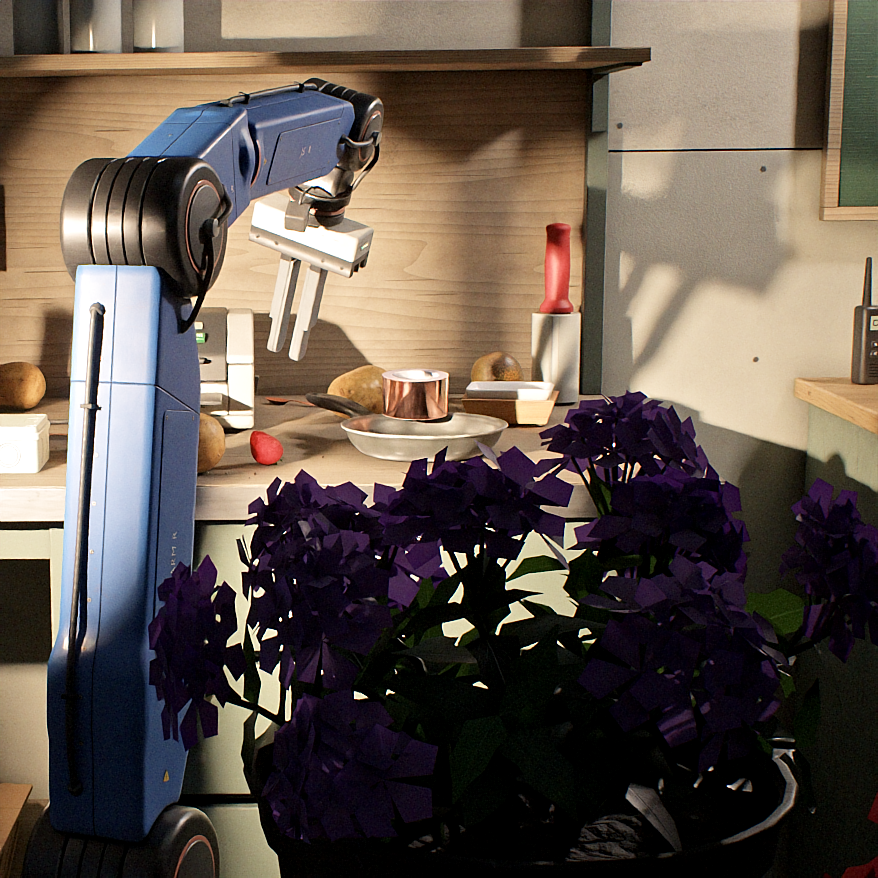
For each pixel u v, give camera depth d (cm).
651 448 43.7
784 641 38.1
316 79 205.3
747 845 37.1
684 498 41.2
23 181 284.9
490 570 37.2
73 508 162.3
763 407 288.7
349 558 37.4
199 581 38.8
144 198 158.5
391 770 35.5
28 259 286.9
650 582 36.2
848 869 27.2
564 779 35.7
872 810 27.3
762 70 279.8
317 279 213.5
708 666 35.8
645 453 43.6
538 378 274.4
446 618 37.5
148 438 159.4
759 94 280.4
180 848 162.9
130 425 160.0
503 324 286.6
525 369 287.7
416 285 285.9
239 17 280.6
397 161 282.7
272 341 219.8
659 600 36.2
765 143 281.7
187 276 160.0
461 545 36.1
